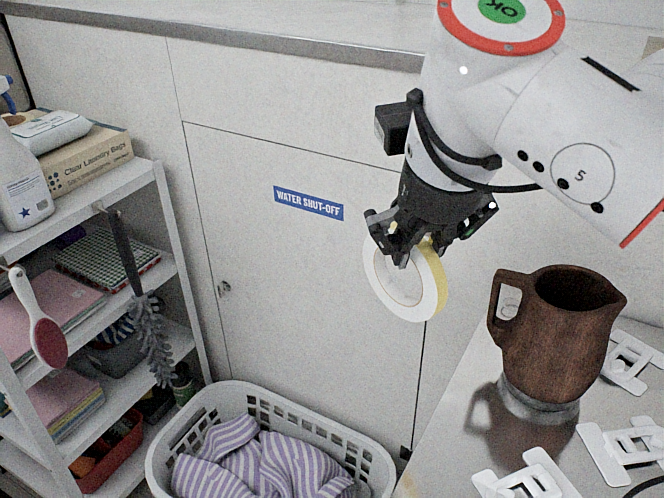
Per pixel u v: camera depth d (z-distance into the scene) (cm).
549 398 69.5
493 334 74.5
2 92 90.1
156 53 109.5
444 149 36.8
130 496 150.8
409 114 50.9
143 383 138.5
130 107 122.5
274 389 156.1
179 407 160.9
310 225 113.2
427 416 127.2
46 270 127.8
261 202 117.1
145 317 119.9
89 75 123.9
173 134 119.9
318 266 118.7
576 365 65.6
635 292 84.4
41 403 124.0
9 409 130.9
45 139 108.5
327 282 120.0
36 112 130.2
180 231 138.2
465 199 43.8
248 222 122.8
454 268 100.1
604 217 30.9
